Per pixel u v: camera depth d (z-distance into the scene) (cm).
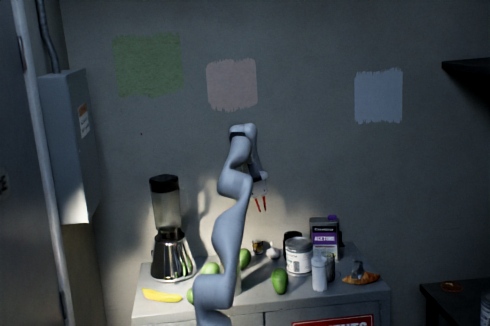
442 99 230.3
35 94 157.2
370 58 223.1
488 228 247.3
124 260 234.8
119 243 232.7
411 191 239.4
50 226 165.1
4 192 128.1
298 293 199.4
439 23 222.2
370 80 225.3
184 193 229.9
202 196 231.0
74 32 209.9
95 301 222.0
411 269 248.9
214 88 220.1
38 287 148.7
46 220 161.8
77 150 168.3
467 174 239.8
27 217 144.4
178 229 214.9
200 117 222.5
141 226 231.7
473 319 198.3
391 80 226.2
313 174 233.2
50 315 157.8
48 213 164.0
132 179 226.3
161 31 212.7
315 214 237.9
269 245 239.5
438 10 220.9
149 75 216.4
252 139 199.2
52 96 164.0
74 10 208.0
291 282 208.0
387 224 242.2
